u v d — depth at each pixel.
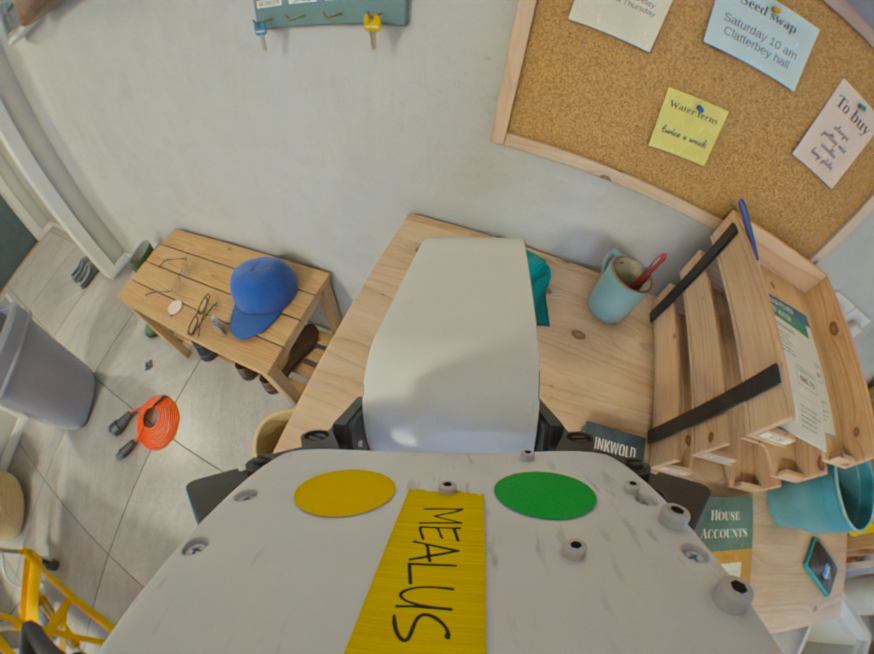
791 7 0.129
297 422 0.415
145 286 0.836
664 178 0.403
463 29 0.329
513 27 0.300
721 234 0.386
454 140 0.487
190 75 0.443
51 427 0.897
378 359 0.137
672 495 0.078
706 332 0.384
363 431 0.134
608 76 0.318
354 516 0.052
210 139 0.593
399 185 0.599
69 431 0.917
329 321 1.084
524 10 0.276
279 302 0.802
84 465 0.869
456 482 0.066
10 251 1.186
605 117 0.367
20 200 1.143
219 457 1.016
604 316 0.525
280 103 0.489
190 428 1.048
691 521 0.065
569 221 0.549
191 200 0.814
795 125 0.238
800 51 0.162
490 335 0.141
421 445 0.134
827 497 0.261
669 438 0.397
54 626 0.325
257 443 0.821
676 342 0.458
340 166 0.594
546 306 0.544
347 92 0.451
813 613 0.267
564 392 0.473
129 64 0.407
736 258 0.344
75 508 0.769
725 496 0.401
